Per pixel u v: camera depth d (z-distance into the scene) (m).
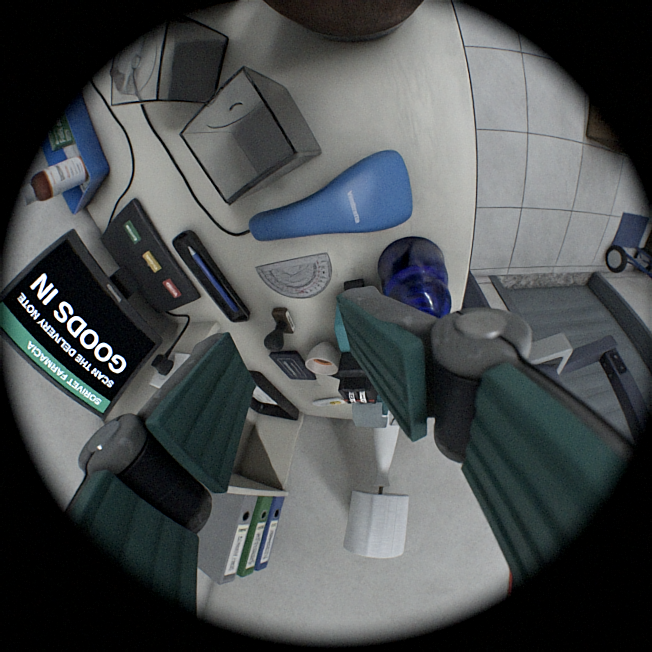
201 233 0.255
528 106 0.413
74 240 0.171
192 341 0.374
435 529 0.377
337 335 0.233
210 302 0.365
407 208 0.167
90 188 0.168
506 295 0.945
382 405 0.260
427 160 0.153
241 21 0.067
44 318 0.135
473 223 0.184
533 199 0.708
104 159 0.158
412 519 0.424
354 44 0.087
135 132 0.143
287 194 0.204
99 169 0.156
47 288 0.138
